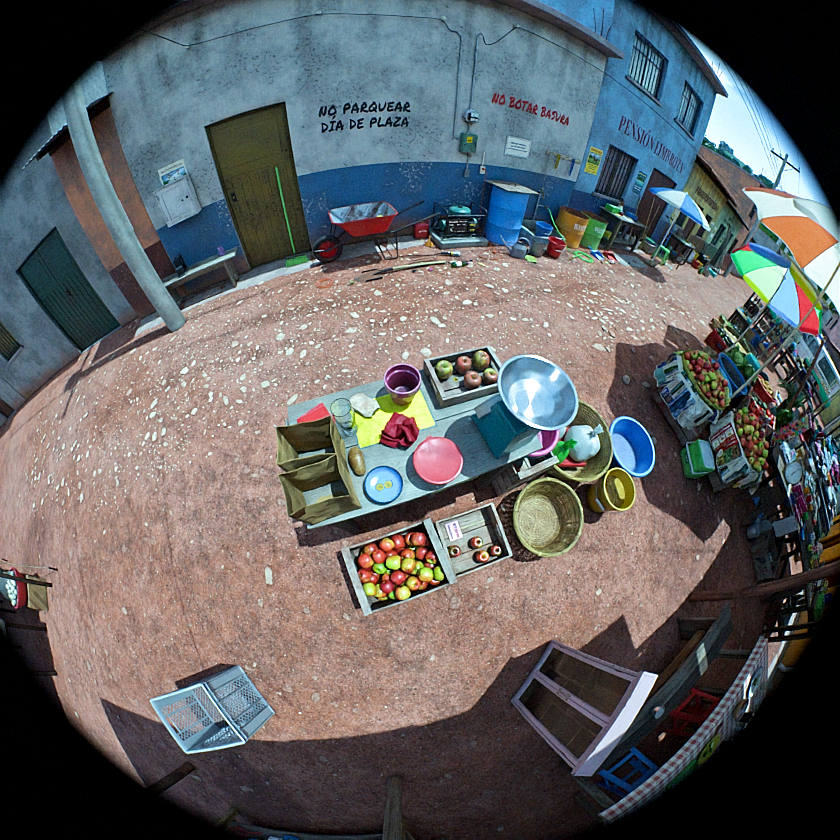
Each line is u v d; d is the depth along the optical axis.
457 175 2.757
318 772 0.535
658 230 4.192
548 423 0.738
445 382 1.142
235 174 1.910
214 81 0.851
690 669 0.477
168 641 0.895
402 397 0.990
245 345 2.243
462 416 1.071
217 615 1.094
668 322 2.793
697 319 3.036
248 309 2.534
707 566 1.126
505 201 2.808
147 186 1.391
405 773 0.586
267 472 1.637
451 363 1.197
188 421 1.811
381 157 2.330
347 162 2.272
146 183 1.355
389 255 3.060
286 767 0.518
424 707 0.897
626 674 0.478
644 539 1.364
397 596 1.099
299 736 0.706
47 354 1.809
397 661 1.066
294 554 1.377
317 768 0.557
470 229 3.116
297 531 1.451
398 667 1.047
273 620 1.143
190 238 2.207
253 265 2.996
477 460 0.975
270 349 2.216
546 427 0.668
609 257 3.685
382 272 2.800
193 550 1.296
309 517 0.754
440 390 1.049
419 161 2.486
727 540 1.191
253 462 1.666
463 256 3.102
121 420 1.768
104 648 0.617
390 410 1.076
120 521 1.282
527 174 2.865
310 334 2.303
